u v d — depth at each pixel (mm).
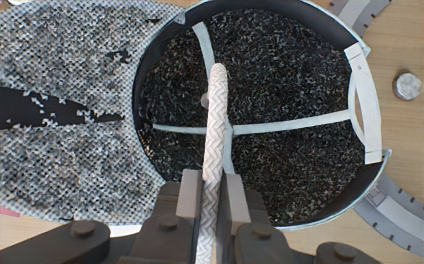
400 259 332
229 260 94
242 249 82
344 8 361
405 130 352
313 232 334
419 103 357
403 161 347
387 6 373
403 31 369
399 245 330
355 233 335
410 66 363
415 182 344
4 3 358
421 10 373
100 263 80
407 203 336
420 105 357
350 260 81
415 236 330
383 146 349
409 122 354
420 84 352
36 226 325
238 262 82
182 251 79
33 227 325
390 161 347
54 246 76
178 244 81
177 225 87
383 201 331
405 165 347
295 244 331
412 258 333
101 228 84
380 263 82
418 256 333
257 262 78
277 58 359
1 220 325
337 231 334
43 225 326
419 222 330
